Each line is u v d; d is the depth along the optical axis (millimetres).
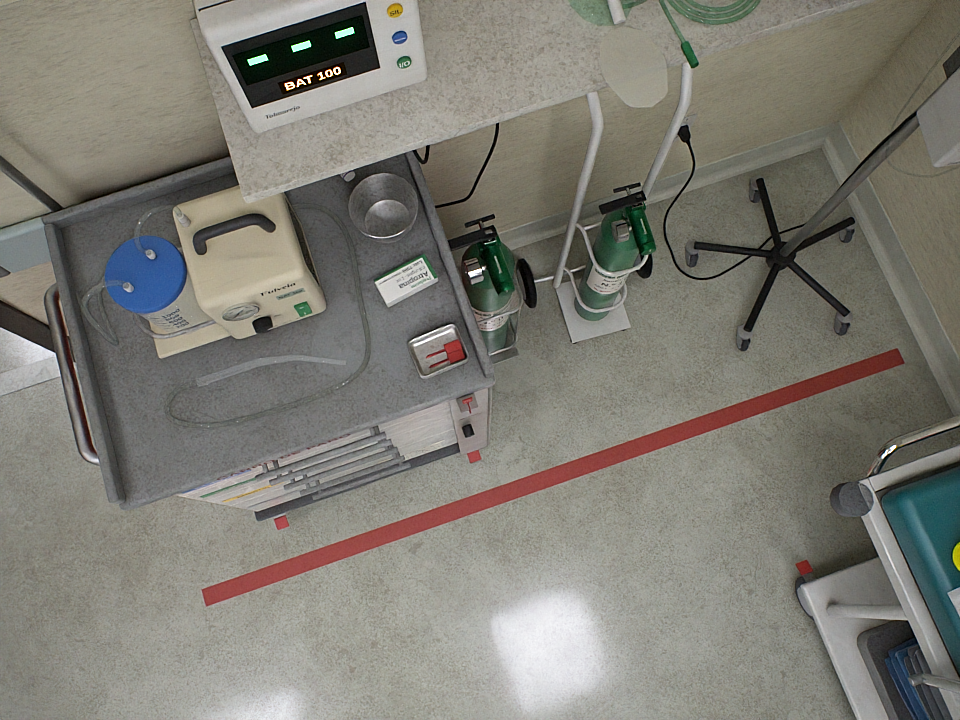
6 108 1224
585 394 2355
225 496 1700
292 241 1218
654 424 2331
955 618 1447
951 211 2093
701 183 2497
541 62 1145
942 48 1939
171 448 1348
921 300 2327
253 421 1356
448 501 2293
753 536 2253
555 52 1149
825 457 2299
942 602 1464
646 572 2236
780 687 2161
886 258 2418
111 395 1371
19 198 1446
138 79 1260
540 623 2211
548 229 2462
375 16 987
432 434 1838
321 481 1943
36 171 1390
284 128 1130
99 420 1329
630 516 2272
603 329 2362
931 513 1481
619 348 2385
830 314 2395
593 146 1568
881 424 2317
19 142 1306
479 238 1470
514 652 2196
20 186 1414
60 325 1452
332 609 2231
